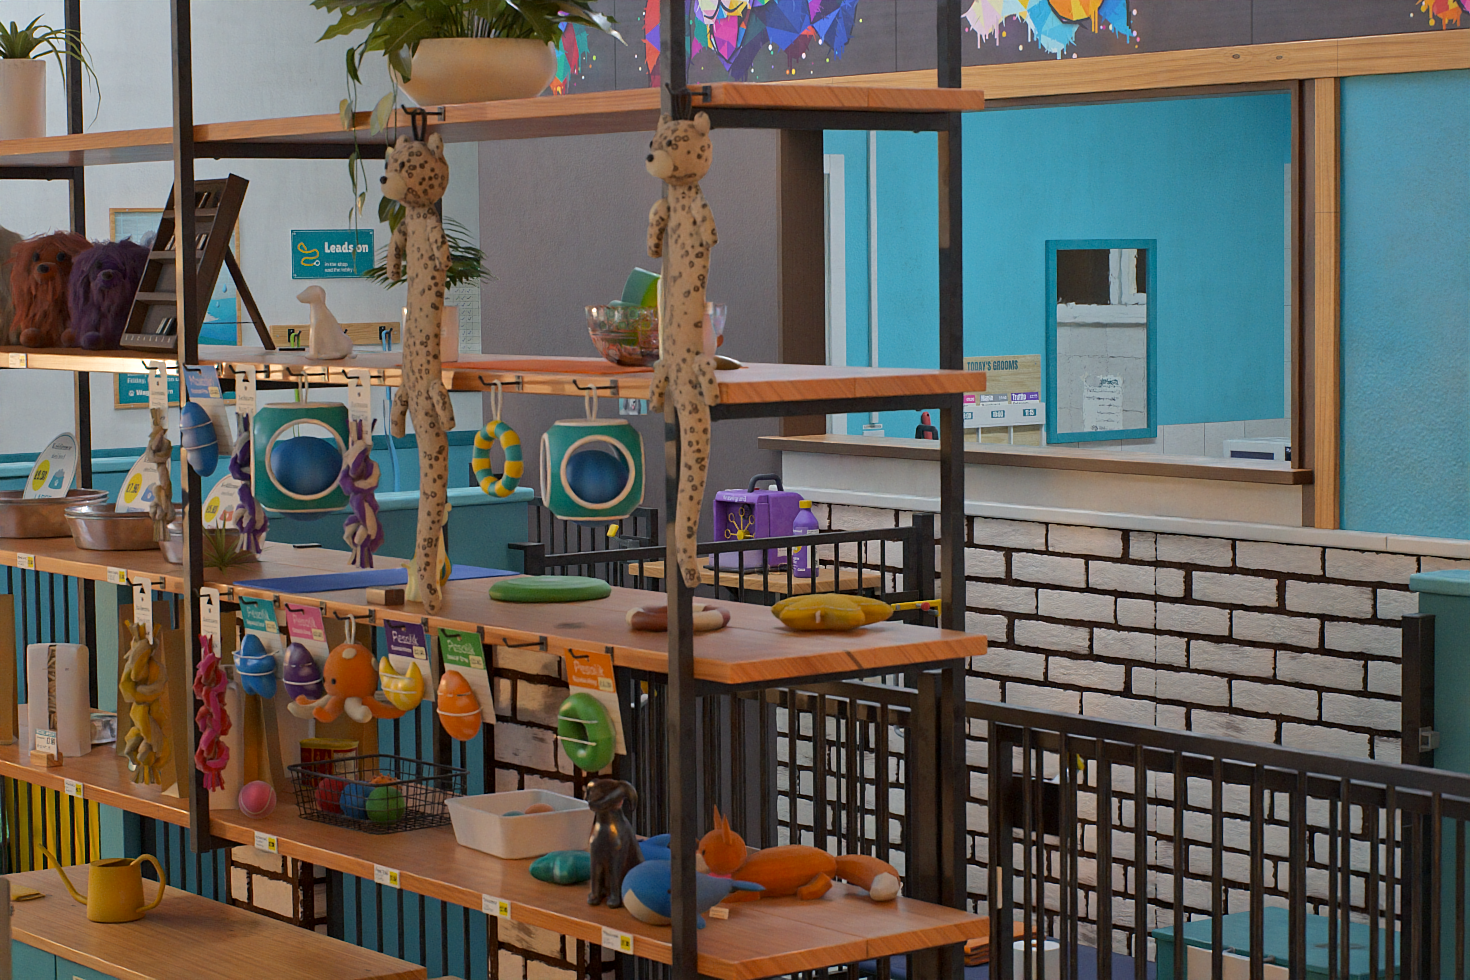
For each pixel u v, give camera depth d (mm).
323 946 5845
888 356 10451
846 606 4485
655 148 4120
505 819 4909
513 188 9469
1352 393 6948
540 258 9378
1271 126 11464
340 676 4834
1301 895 4184
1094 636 7581
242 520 5082
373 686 4855
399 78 4826
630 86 8969
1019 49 7710
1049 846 7749
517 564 7317
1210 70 7189
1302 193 7030
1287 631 7093
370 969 5653
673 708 4244
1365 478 6932
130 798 5564
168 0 10161
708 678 4223
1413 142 6776
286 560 5649
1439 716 5378
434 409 4645
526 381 4523
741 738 5222
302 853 5098
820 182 8532
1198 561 7300
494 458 9628
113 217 10070
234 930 5992
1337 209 6942
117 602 6721
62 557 5754
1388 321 6857
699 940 4346
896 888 4585
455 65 4759
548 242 9341
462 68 4760
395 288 10716
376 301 10675
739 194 8615
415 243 4644
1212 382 11351
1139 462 7389
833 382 4262
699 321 4121
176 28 5227
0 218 9858
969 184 10622
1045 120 10810
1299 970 4193
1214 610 7267
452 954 7265
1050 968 7082
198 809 5321
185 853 6845
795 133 8473
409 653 4750
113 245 5890
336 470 4915
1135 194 11079
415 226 4642
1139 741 4395
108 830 6811
